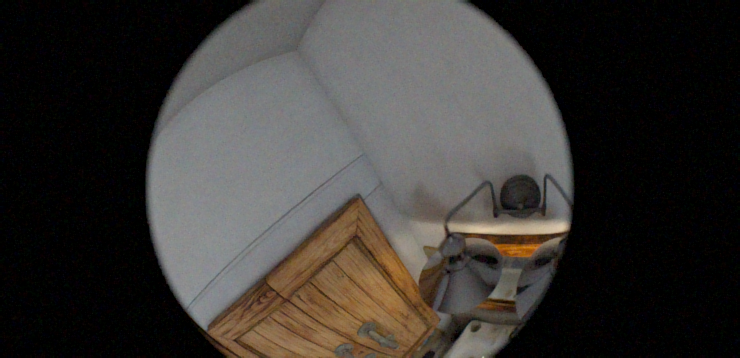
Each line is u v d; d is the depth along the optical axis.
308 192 0.454
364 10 0.225
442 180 0.405
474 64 0.188
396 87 0.335
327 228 0.427
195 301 0.208
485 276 0.241
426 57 0.242
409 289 0.578
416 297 0.601
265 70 0.387
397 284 0.544
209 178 0.308
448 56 0.212
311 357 0.352
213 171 0.315
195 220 0.275
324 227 0.439
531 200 0.213
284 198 0.418
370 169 0.566
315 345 0.372
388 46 0.273
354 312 0.461
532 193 0.209
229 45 0.201
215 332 0.190
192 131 0.271
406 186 0.516
